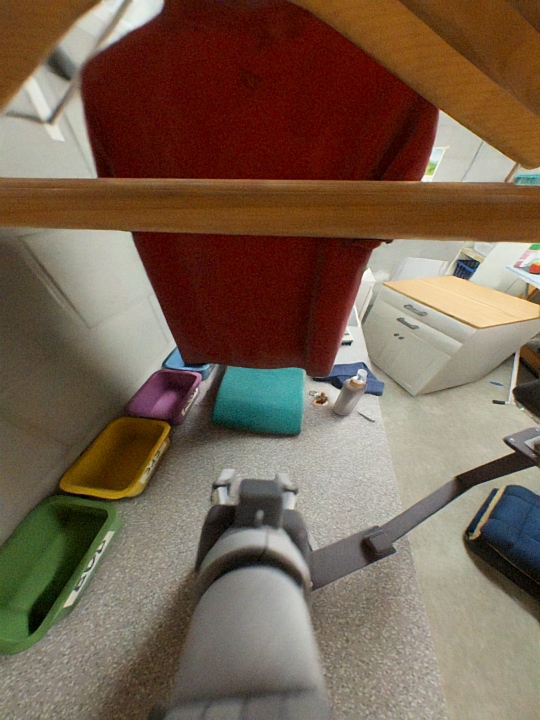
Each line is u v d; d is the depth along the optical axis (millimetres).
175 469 540
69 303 415
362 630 352
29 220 68
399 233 59
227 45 196
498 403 1736
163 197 60
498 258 2034
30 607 365
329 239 303
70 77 349
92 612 364
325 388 748
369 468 545
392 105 208
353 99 211
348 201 56
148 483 515
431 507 366
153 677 317
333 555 332
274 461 557
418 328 1600
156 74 214
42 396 394
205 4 185
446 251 2457
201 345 509
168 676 318
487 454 1439
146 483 506
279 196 57
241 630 71
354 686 313
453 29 87
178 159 258
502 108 134
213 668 64
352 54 191
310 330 427
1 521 368
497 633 876
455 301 1517
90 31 373
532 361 1978
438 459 1411
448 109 139
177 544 431
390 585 390
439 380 1699
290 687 60
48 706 300
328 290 356
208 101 222
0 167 298
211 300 404
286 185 103
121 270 514
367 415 665
